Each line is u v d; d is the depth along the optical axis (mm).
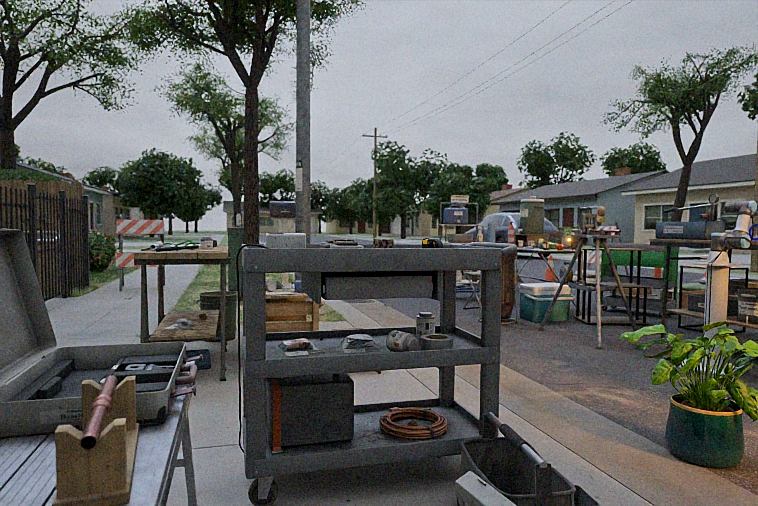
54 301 6315
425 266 1785
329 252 1693
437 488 1876
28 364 1285
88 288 7086
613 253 6008
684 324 5297
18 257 1444
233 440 2277
